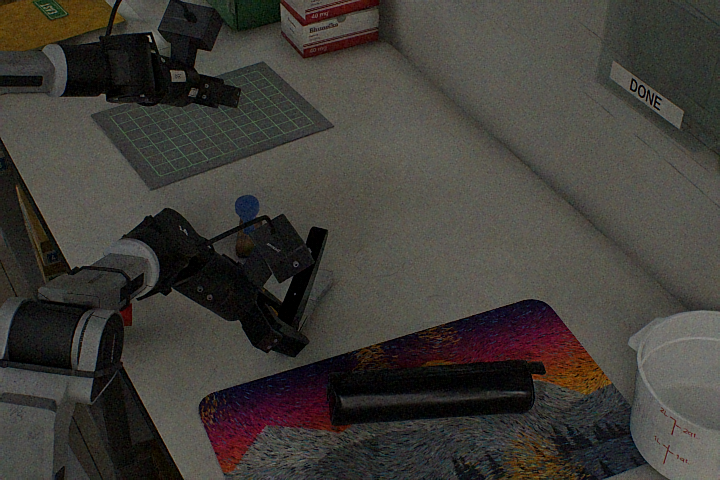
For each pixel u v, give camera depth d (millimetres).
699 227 1337
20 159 1618
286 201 1550
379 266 1447
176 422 1241
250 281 1232
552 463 1202
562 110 1513
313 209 1537
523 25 1533
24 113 1709
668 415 1129
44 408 870
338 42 1858
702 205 1320
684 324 1238
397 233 1499
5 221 2346
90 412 1948
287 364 1311
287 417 1247
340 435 1228
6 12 1824
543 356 1324
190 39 1388
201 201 1547
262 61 1836
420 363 1313
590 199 1519
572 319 1376
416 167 1615
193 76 1395
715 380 1282
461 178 1596
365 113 1721
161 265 1085
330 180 1588
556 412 1257
